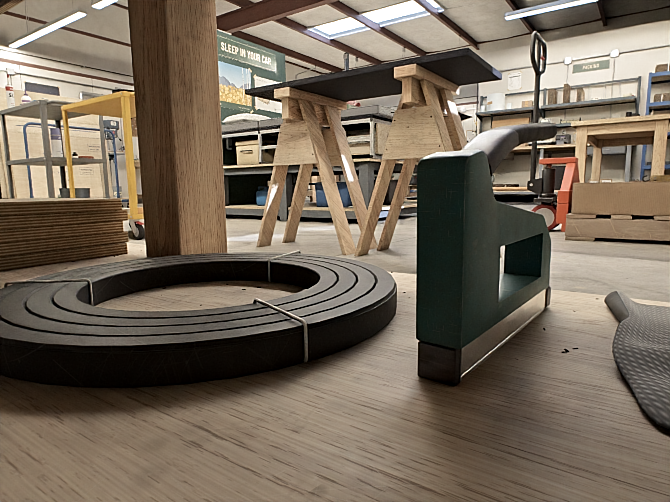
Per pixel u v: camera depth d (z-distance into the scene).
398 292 0.437
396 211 2.079
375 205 1.887
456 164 0.216
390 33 10.675
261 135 4.105
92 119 5.616
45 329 0.262
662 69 6.196
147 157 0.656
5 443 0.185
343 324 0.282
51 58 7.984
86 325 0.272
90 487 0.157
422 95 1.720
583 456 0.171
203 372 0.240
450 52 1.529
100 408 0.213
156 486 0.157
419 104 1.706
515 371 0.249
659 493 0.150
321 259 0.501
